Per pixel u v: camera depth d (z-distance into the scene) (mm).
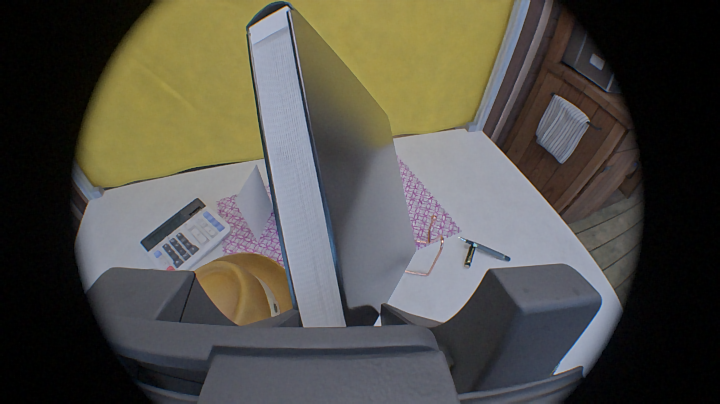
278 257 543
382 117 284
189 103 586
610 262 1382
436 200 655
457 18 588
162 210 627
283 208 124
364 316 127
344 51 595
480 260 548
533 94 1259
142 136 602
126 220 603
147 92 534
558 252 558
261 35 125
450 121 858
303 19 130
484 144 825
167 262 502
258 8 477
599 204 1395
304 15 512
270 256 545
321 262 118
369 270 147
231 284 403
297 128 119
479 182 707
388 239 201
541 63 1198
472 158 775
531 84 1289
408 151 792
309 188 118
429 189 686
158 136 623
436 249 566
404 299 492
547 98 1187
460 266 539
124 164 647
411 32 599
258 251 552
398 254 222
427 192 673
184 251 524
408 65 668
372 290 145
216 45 503
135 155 635
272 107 124
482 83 776
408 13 561
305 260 121
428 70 689
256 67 127
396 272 202
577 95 1022
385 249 187
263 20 125
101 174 639
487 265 540
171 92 553
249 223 519
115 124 554
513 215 631
